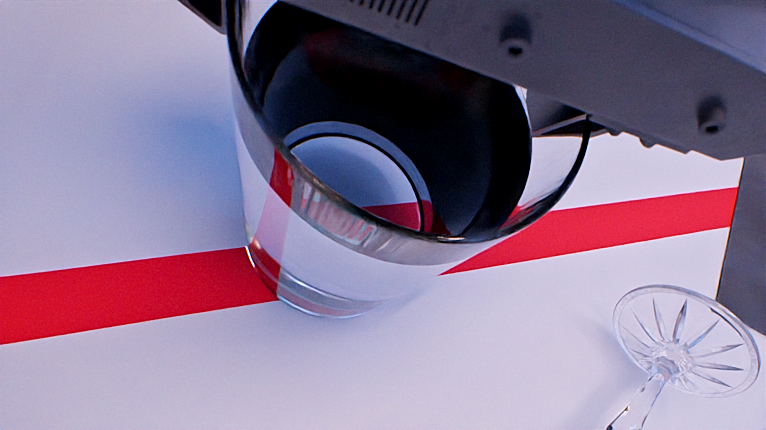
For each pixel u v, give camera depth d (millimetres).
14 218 196
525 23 84
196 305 215
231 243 223
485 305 262
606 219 296
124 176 212
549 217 283
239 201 226
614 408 281
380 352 239
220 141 227
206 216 221
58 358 195
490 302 263
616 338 288
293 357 225
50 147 204
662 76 93
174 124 221
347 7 83
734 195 335
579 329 280
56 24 211
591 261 289
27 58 205
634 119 103
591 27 84
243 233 225
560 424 268
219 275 219
